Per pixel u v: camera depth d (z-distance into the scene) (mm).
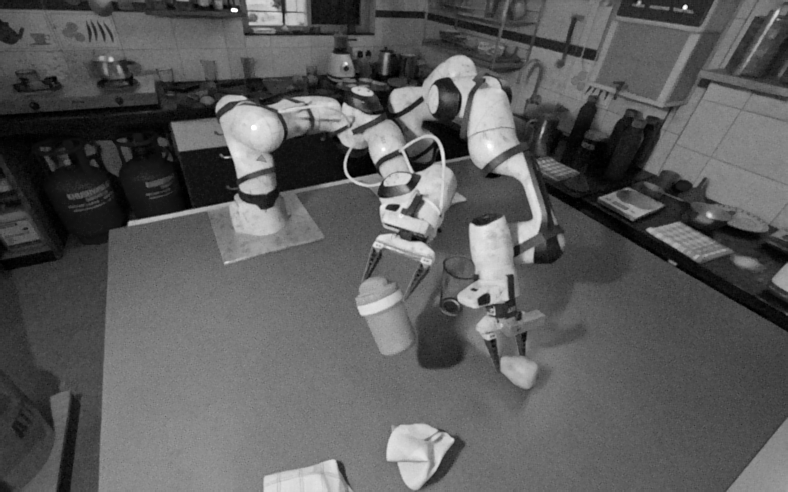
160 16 2206
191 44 2355
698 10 1311
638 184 1647
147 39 2237
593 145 1813
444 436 659
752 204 1460
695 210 1418
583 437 705
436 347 851
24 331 1772
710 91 1493
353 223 1238
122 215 2375
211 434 662
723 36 1409
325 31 2770
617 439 707
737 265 1198
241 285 968
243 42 2486
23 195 1925
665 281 1104
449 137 2120
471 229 769
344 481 611
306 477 586
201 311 888
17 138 2019
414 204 751
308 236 1145
